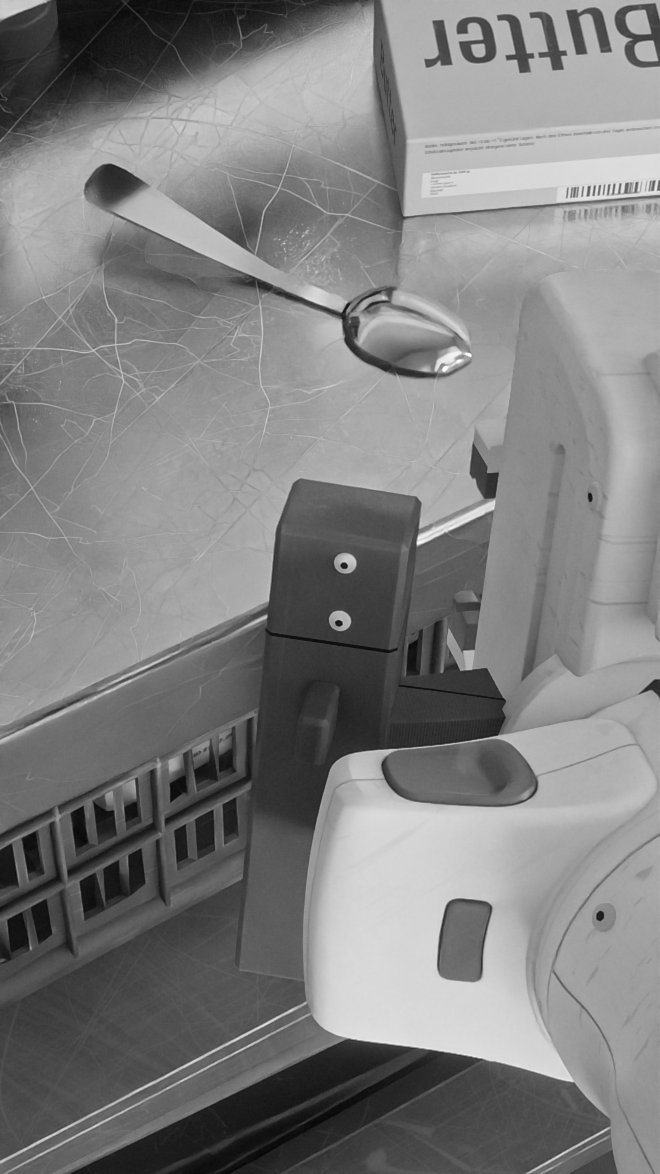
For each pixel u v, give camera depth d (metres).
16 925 1.165
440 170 0.906
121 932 1.152
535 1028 0.626
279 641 0.652
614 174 0.918
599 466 0.640
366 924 0.614
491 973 0.619
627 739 0.615
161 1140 1.492
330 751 0.664
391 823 0.602
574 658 0.661
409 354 0.886
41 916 1.167
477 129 0.896
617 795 0.600
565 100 0.904
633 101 0.904
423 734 0.667
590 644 0.656
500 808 0.601
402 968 0.620
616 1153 0.572
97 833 1.189
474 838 0.603
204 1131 1.495
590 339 0.653
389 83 0.923
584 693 0.672
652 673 0.674
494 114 0.900
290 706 0.660
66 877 1.089
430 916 0.612
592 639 0.655
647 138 0.906
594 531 0.645
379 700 0.655
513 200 0.923
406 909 0.612
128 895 1.146
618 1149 0.569
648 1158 0.553
